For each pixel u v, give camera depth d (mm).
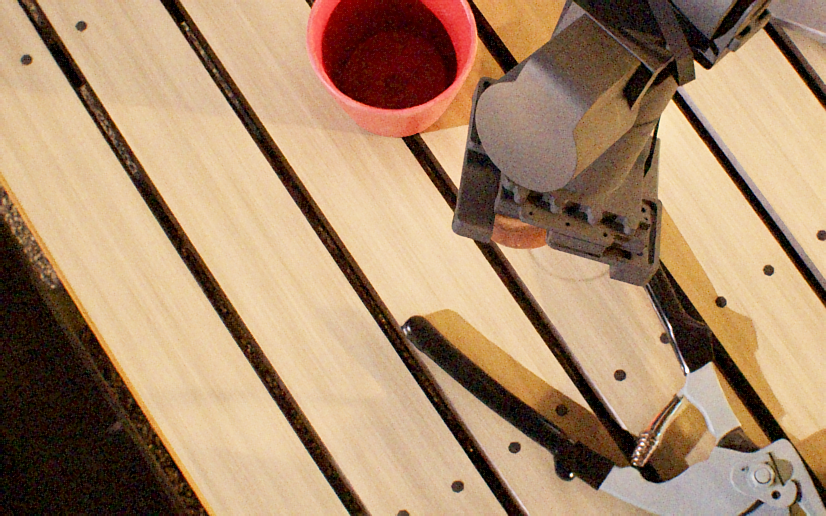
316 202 1190
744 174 1201
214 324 1167
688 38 820
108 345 1162
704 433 1151
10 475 1434
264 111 1207
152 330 1165
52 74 1212
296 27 1223
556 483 1141
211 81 1212
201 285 1175
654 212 942
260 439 1147
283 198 1190
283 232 1184
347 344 1164
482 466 1175
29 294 1476
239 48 1219
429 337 1149
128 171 1196
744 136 1206
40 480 1434
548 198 903
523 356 1164
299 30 1223
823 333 1170
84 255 1178
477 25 1244
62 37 1219
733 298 1175
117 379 1910
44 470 1436
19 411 1449
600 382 1160
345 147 1201
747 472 1117
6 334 1466
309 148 1200
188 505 1874
